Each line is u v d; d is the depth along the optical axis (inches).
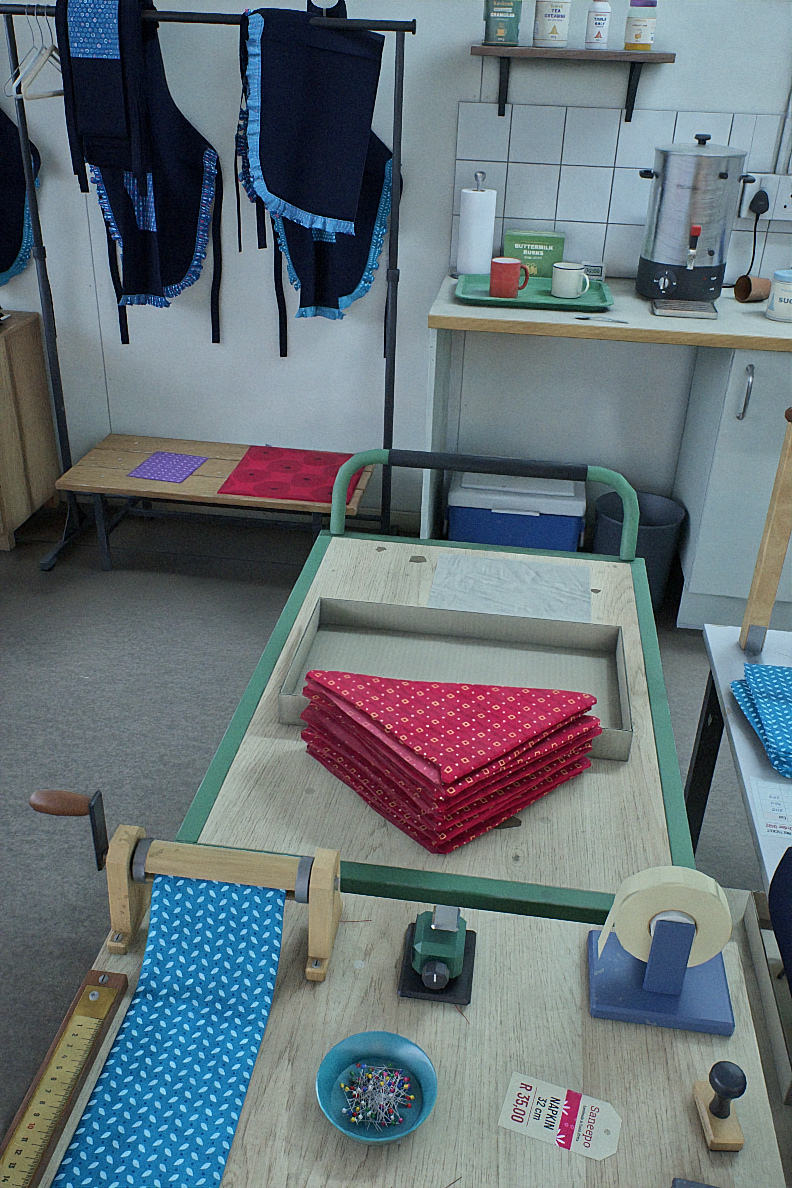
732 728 52.83
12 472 130.35
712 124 113.36
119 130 109.07
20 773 94.06
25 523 139.84
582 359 127.65
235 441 139.08
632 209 118.47
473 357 129.35
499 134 116.64
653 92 112.97
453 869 42.26
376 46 104.89
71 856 85.05
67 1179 29.72
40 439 137.11
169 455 131.33
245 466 128.99
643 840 44.17
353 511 119.40
